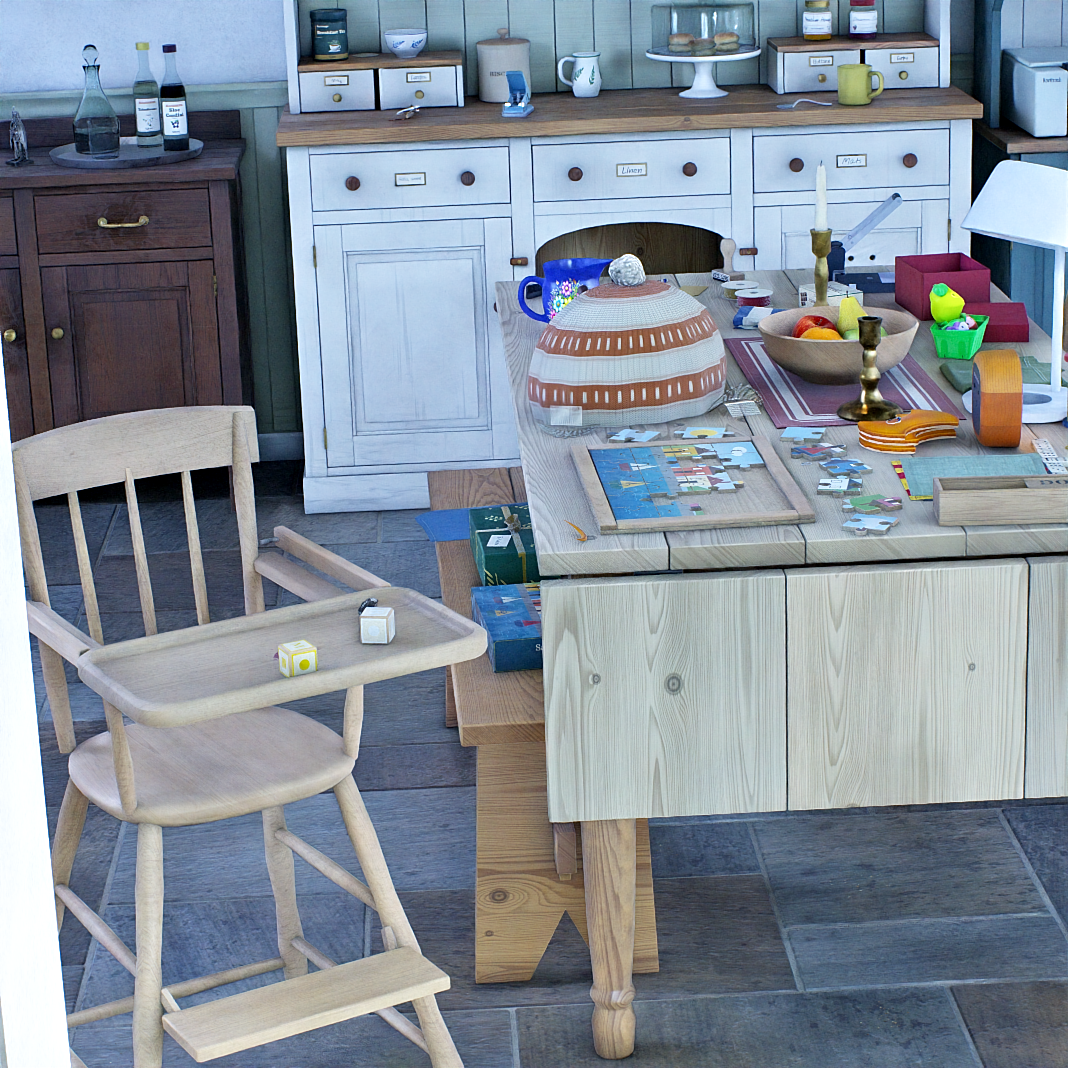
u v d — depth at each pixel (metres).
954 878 4.143
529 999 3.801
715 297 4.738
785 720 3.365
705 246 6.520
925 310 4.491
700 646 3.330
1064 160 6.078
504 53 6.206
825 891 4.114
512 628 3.837
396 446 6.164
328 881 4.215
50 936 1.797
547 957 3.929
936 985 3.804
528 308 4.490
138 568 3.327
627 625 3.317
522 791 3.770
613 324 3.874
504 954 3.842
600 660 3.329
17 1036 1.644
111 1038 3.729
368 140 5.929
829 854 4.247
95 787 3.154
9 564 1.700
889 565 3.333
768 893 4.121
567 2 6.330
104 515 6.244
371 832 3.225
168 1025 3.056
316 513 6.197
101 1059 3.670
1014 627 3.341
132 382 6.134
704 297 4.741
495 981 3.854
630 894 3.551
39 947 1.747
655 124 5.948
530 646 3.801
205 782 3.166
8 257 6.032
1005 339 4.323
